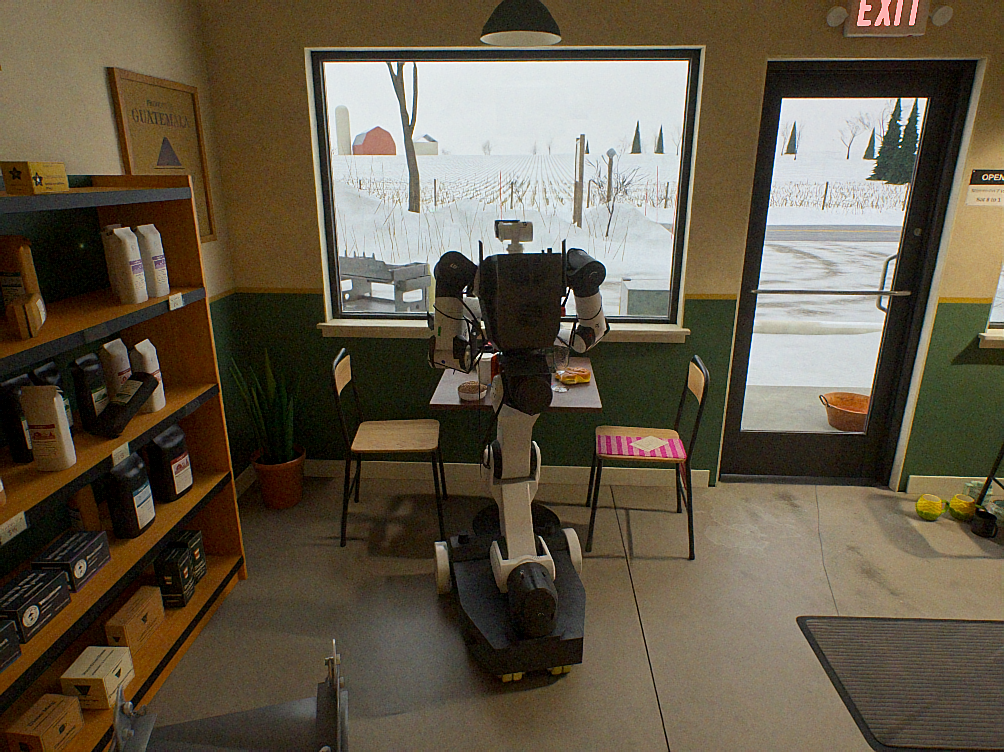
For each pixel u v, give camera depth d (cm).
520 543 222.8
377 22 275.8
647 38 272.2
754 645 223.5
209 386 228.5
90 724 176.7
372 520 301.7
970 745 184.0
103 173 219.0
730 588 253.8
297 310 317.4
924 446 321.9
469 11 272.6
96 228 214.3
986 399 312.8
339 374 277.1
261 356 325.9
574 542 252.2
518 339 191.8
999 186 282.7
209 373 230.7
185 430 238.3
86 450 176.6
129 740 99.6
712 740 186.2
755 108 278.3
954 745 183.9
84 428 189.0
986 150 278.6
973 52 267.4
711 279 302.0
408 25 275.5
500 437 223.1
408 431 290.8
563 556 245.7
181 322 225.3
